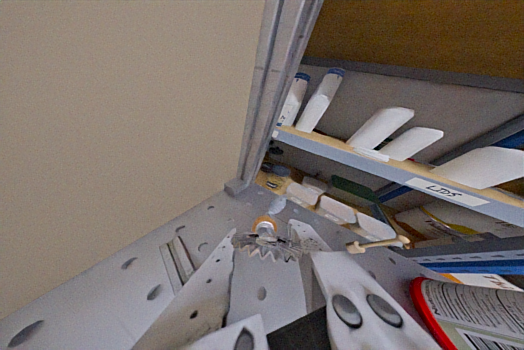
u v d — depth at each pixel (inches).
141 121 3.10
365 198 22.03
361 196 22.18
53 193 2.65
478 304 4.75
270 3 3.65
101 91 2.34
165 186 5.01
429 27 10.09
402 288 6.64
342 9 10.60
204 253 5.82
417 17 9.59
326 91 13.71
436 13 8.97
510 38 9.26
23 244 2.76
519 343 3.81
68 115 2.21
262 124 6.22
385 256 8.22
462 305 4.98
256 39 4.25
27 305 3.58
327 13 11.37
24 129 1.97
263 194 10.92
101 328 3.54
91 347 3.28
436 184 9.09
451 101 16.34
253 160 8.17
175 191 5.67
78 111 2.27
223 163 7.58
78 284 4.13
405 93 17.88
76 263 4.01
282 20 3.95
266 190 11.57
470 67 13.03
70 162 2.57
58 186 2.64
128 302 4.06
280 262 6.29
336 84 13.34
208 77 3.75
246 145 7.66
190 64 3.19
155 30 2.41
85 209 3.29
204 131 4.89
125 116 2.81
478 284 12.46
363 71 17.82
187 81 3.37
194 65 3.27
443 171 11.22
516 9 7.58
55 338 3.26
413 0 8.57
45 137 2.16
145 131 3.30
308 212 10.26
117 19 2.03
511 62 11.17
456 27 9.53
